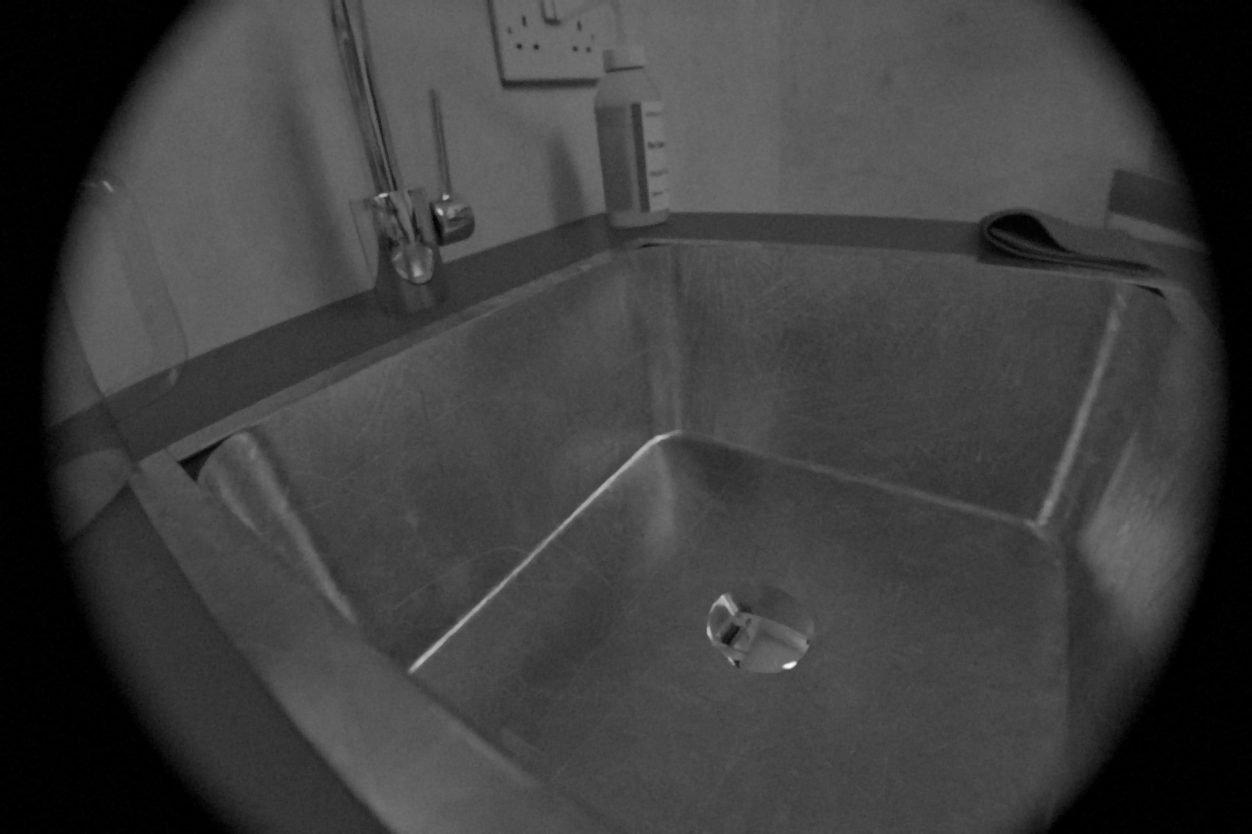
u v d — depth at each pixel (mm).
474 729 85
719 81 772
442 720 86
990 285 287
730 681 257
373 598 254
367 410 239
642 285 405
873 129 917
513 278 361
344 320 316
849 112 927
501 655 284
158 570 126
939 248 329
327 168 342
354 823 72
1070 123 736
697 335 416
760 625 283
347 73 259
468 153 437
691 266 394
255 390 232
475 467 299
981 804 187
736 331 395
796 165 1026
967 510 342
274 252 325
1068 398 283
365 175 287
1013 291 281
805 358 372
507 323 303
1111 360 257
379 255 296
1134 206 413
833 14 862
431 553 282
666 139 684
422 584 279
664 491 397
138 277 261
